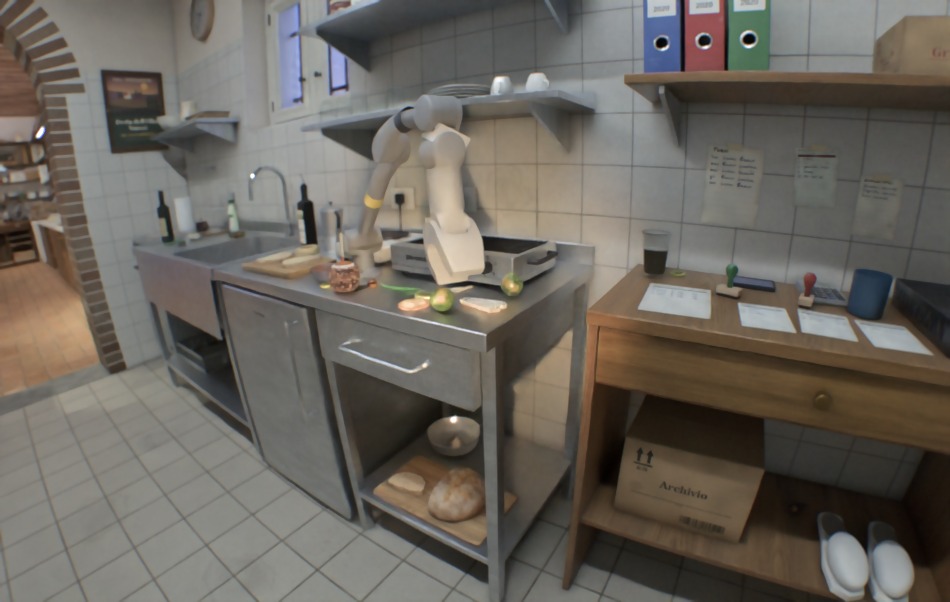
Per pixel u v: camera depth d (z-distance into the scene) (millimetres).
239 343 1432
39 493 1327
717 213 1057
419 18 1290
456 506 1163
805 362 653
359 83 1587
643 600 1073
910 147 764
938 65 562
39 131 5665
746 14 665
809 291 813
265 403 1447
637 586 1123
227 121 2059
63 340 2928
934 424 548
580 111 1179
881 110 778
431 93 1163
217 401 1812
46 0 1713
